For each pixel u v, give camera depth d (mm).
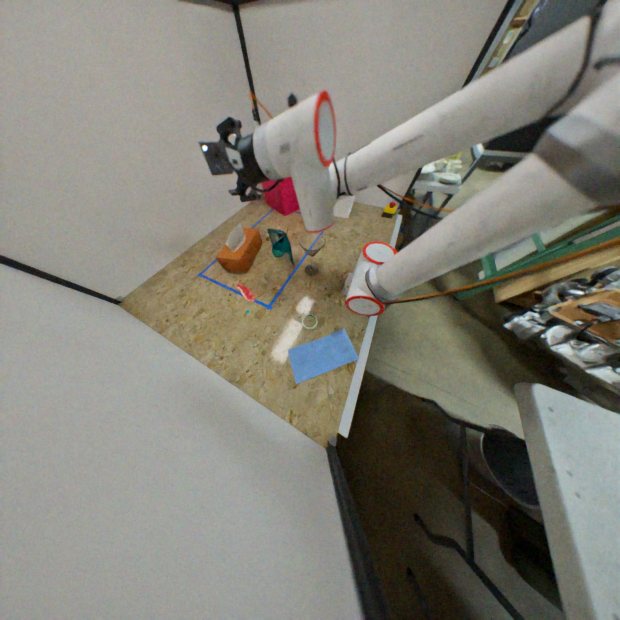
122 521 101
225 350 530
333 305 613
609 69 133
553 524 305
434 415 942
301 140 209
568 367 966
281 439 313
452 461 832
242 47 715
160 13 489
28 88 366
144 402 211
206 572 100
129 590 81
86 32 401
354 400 440
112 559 86
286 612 102
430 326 1255
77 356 227
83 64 413
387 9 513
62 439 125
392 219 930
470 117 196
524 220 163
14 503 87
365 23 549
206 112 691
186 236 813
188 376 361
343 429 406
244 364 502
